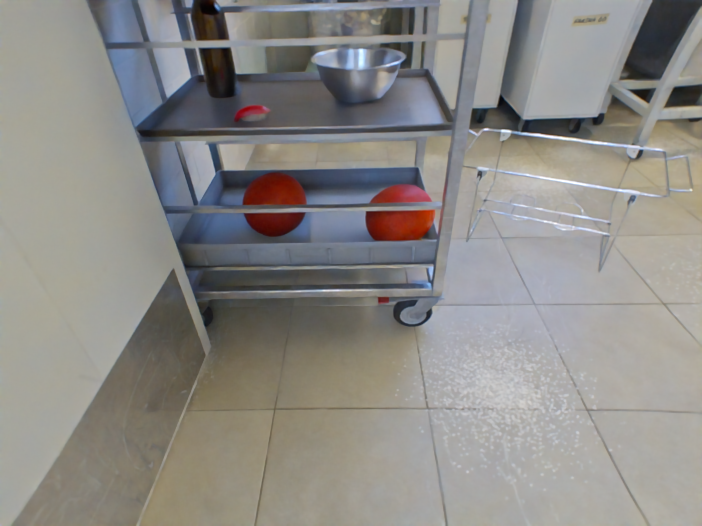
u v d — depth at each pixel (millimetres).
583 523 753
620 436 875
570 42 1794
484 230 1477
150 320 786
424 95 987
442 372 1008
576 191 1668
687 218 1492
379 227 956
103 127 650
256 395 975
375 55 1014
